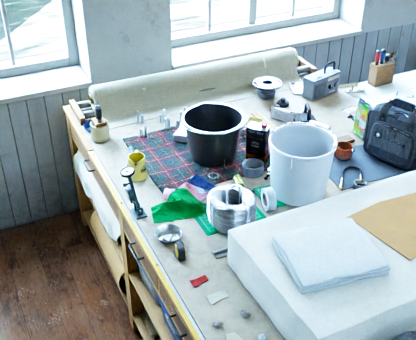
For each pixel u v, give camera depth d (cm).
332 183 299.0
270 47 421.2
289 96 376.2
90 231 407.2
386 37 463.9
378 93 401.1
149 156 319.7
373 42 461.0
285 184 277.9
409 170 306.5
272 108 350.3
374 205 253.8
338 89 382.9
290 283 216.7
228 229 262.4
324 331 198.6
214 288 240.0
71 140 373.0
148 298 296.0
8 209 402.8
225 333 221.2
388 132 302.0
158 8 373.2
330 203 255.7
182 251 249.8
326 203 255.8
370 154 315.4
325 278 212.8
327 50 446.3
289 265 219.4
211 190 271.0
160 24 379.3
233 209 258.4
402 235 237.7
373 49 464.7
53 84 374.7
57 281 368.4
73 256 386.8
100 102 350.2
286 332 216.1
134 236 276.3
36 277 371.3
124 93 354.5
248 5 434.2
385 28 458.7
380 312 205.0
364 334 207.0
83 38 369.8
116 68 382.3
